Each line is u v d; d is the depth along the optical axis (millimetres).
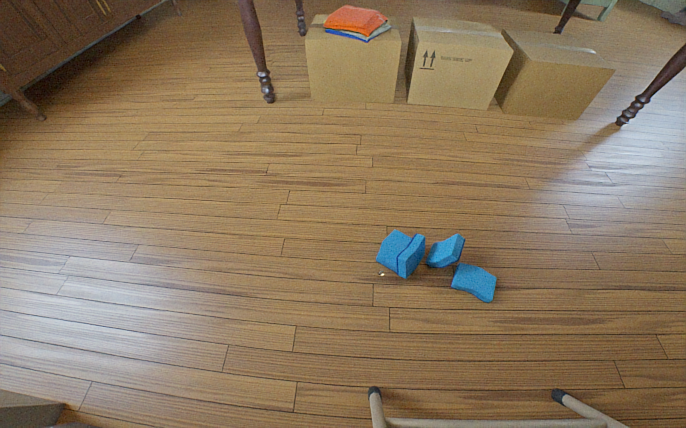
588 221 733
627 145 956
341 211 755
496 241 695
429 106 1077
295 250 681
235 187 809
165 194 793
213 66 1323
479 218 741
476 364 518
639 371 495
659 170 872
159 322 564
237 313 582
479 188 809
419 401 481
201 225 724
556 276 632
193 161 881
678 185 827
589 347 529
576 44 982
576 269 642
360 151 905
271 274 641
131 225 722
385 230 718
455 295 609
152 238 697
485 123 1015
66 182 827
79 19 1163
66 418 444
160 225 723
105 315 568
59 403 447
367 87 1032
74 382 482
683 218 739
